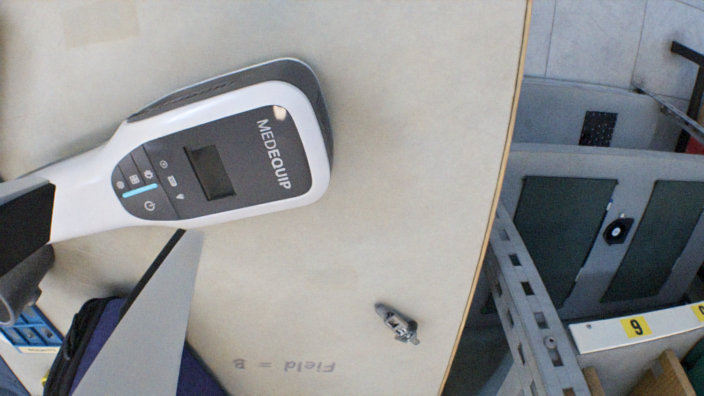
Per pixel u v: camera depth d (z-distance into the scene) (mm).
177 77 213
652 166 576
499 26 199
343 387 389
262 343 346
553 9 862
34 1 177
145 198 190
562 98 873
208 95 174
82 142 233
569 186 595
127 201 189
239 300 314
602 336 282
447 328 336
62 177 184
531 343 285
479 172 250
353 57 210
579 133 924
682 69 917
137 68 209
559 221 634
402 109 227
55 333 348
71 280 307
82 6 184
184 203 193
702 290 832
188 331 339
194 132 172
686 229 655
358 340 343
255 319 327
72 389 214
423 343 347
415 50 208
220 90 176
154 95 219
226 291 308
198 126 170
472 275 301
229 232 275
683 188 598
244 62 210
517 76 216
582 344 277
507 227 408
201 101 169
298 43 205
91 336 252
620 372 298
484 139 237
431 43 205
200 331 339
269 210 199
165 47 203
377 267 294
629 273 716
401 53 209
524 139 936
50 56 199
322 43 206
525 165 578
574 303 761
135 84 214
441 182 254
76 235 203
